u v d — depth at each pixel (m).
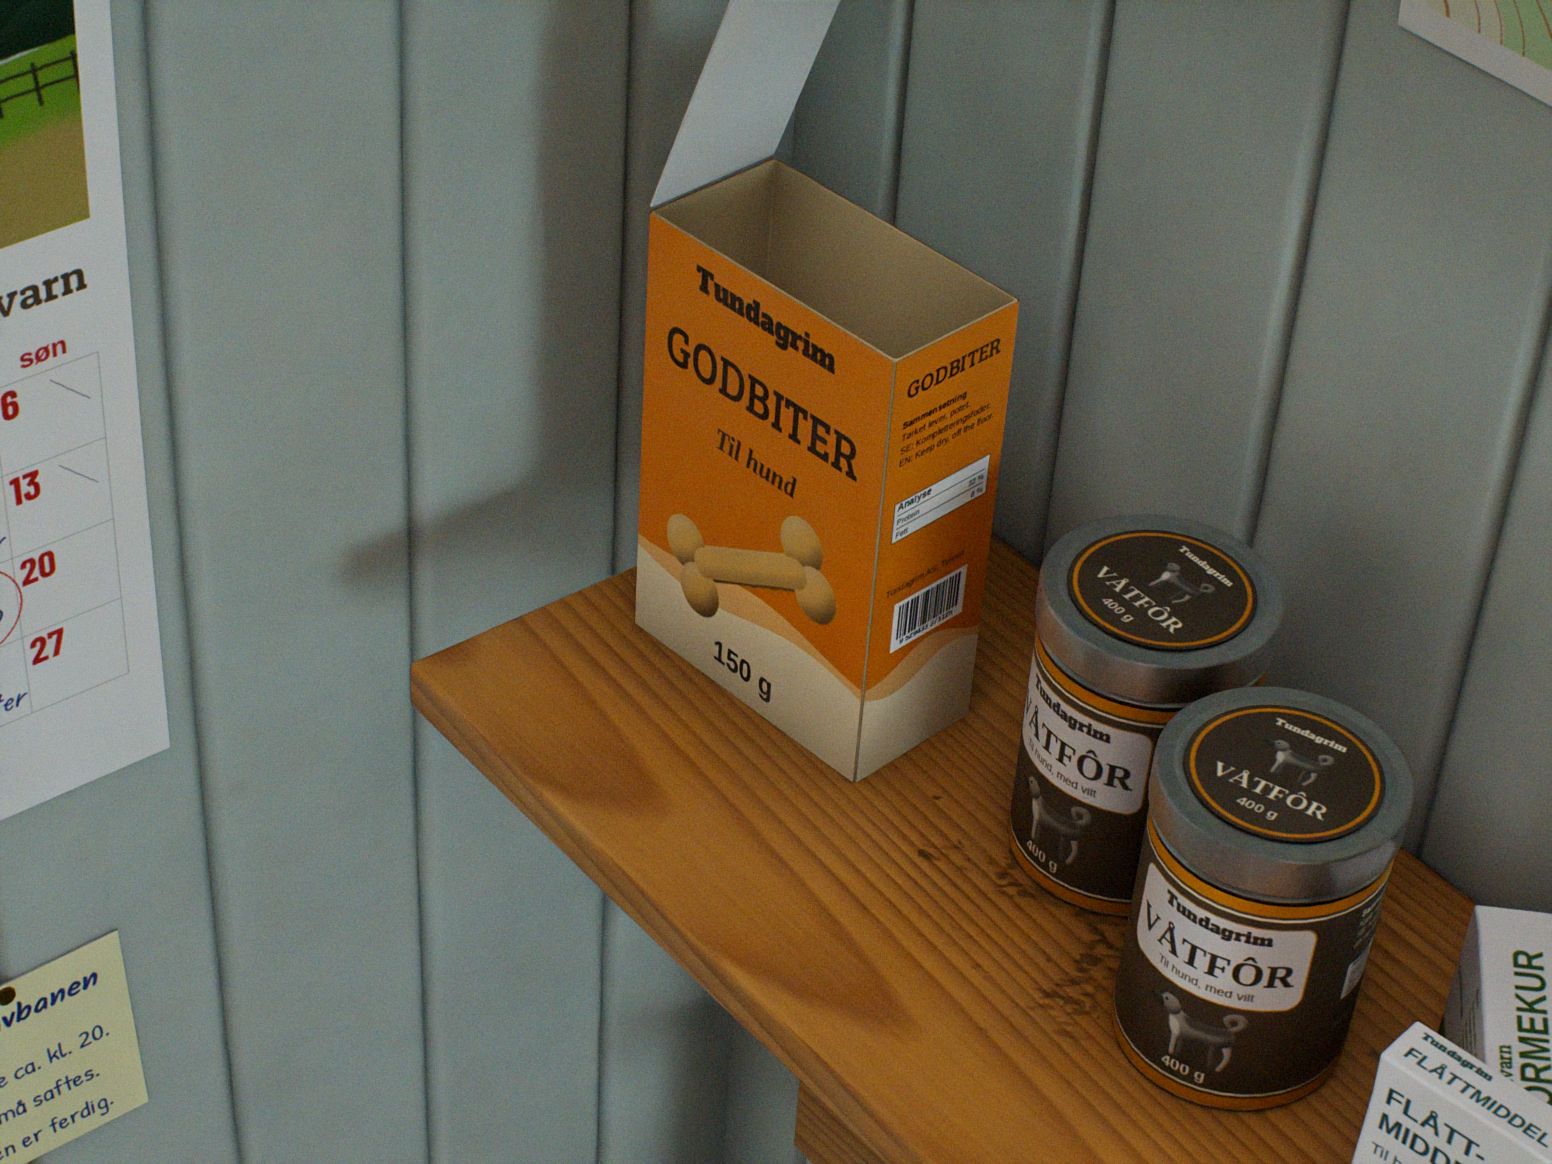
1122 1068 0.910
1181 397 1.009
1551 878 0.944
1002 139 1.036
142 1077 1.178
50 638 1.026
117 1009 1.147
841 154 1.114
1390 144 0.889
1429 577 0.943
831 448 0.942
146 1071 1.180
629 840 0.979
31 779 1.055
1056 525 1.090
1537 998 0.856
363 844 1.192
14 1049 1.122
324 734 1.143
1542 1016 0.850
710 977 0.947
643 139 1.085
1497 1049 0.839
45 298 0.949
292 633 1.104
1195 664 0.895
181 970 1.162
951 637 1.004
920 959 0.943
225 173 0.971
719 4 1.073
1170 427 1.019
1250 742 0.869
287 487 1.063
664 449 1.010
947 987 0.934
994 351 0.937
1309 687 1.009
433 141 1.021
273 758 1.132
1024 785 0.961
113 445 0.999
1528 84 0.834
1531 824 0.943
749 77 0.937
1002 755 1.021
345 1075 1.263
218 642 1.082
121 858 1.108
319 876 1.185
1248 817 0.843
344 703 1.141
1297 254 0.943
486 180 1.047
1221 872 0.840
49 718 1.045
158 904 1.133
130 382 0.990
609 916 1.328
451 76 1.011
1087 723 0.919
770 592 0.998
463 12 0.999
